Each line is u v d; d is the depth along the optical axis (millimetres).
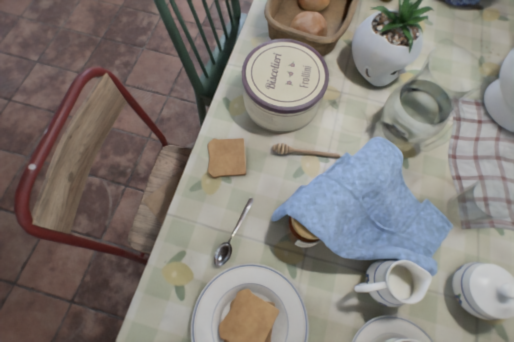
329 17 773
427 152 646
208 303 512
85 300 1217
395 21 598
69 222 658
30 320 1188
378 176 502
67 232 654
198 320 501
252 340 485
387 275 457
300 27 702
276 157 633
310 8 759
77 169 670
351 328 519
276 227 580
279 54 613
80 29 1730
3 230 1310
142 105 1556
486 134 665
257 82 587
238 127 656
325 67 603
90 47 1685
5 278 1241
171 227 575
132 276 1255
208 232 573
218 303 515
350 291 541
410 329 505
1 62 1631
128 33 1728
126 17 1771
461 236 582
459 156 643
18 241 1295
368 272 515
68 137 623
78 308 1206
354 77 713
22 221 538
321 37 659
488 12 801
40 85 1585
